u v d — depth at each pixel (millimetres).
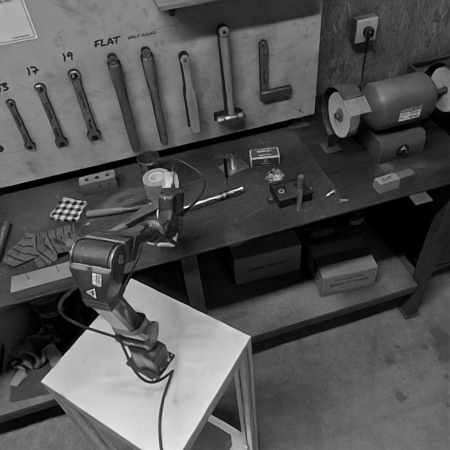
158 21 1307
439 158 1546
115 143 1533
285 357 2018
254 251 1915
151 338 999
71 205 1494
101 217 1458
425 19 1801
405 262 2054
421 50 1896
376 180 1439
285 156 1611
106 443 1387
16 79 1298
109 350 1131
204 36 1376
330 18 1679
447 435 1748
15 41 1230
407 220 2172
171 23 1321
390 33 1797
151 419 1005
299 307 1906
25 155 1465
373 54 1840
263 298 1950
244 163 1592
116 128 1496
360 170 1531
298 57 1518
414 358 1974
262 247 1927
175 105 1503
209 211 1443
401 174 1452
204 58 1423
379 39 1801
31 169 1505
